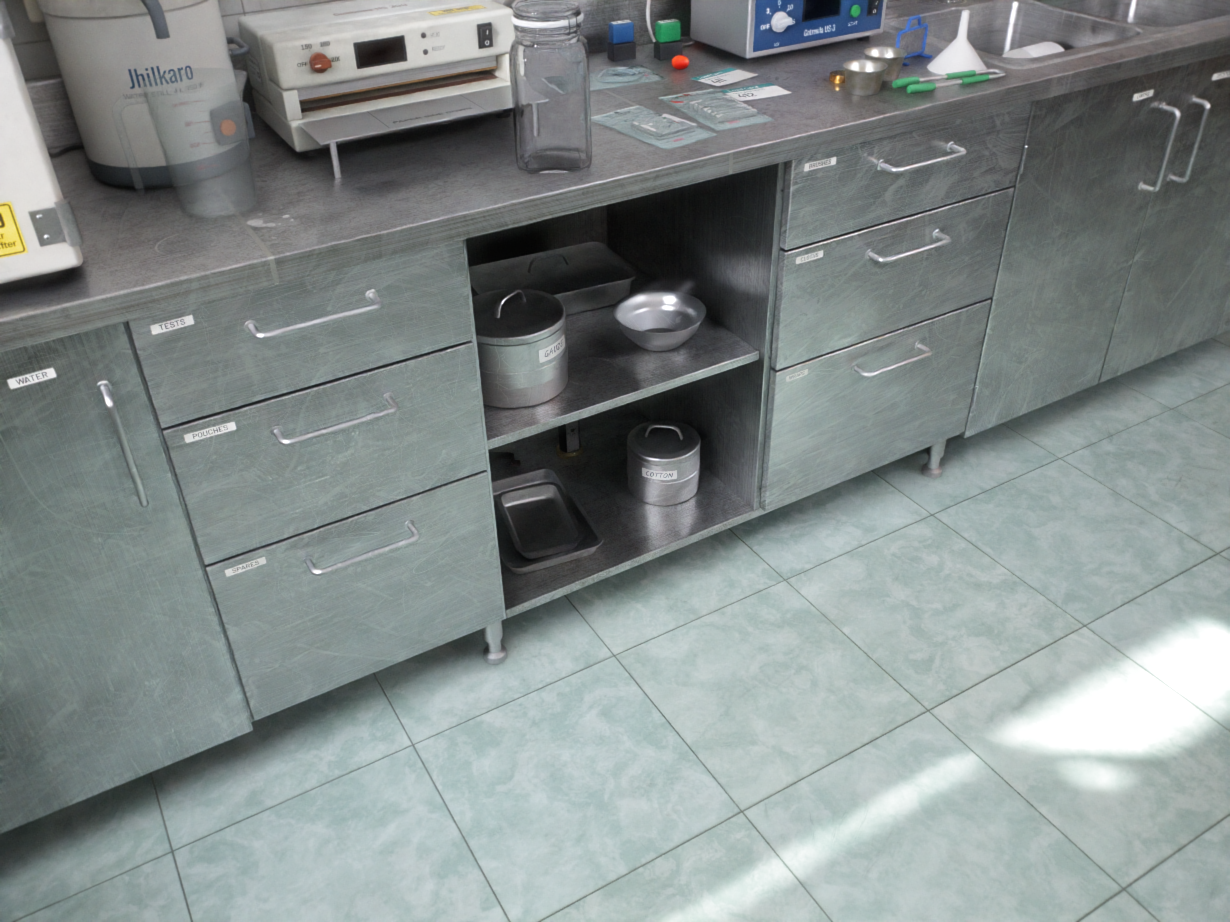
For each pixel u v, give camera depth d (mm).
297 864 1623
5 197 1147
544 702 1879
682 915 1540
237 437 1406
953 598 2074
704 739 1803
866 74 1753
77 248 1213
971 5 2290
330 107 1605
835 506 2322
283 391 1408
